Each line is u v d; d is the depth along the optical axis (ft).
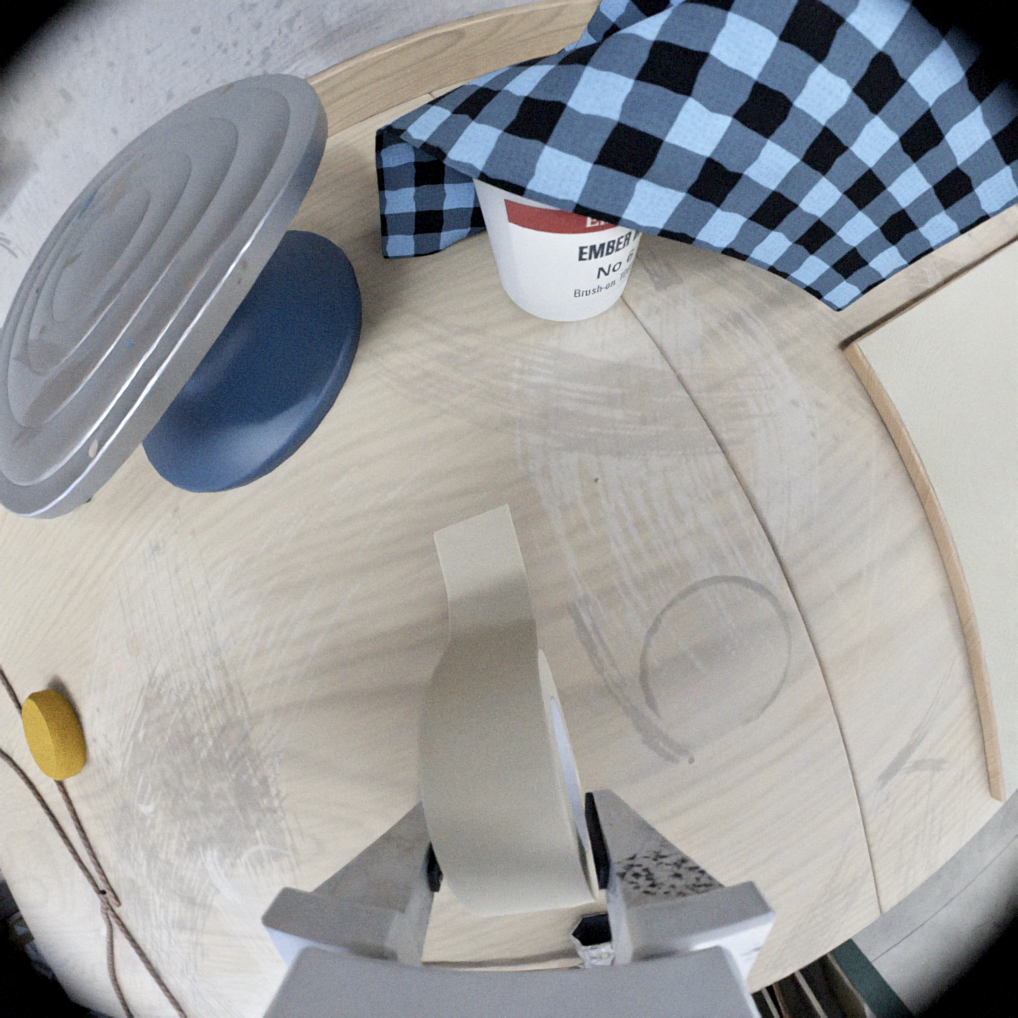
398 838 0.266
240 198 0.268
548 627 0.524
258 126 0.292
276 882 0.498
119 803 0.550
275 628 0.563
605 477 0.543
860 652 0.461
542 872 0.236
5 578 0.688
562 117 0.253
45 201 0.451
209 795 0.534
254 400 0.543
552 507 0.545
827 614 0.479
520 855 0.239
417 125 0.323
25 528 0.691
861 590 0.475
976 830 0.342
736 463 0.526
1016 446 0.417
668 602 0.511
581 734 0.498
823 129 0.204
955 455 0.440
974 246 0.513
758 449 0.524
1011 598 0.384
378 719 0.528
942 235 0.254
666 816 0.463
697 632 0.501
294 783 0.525
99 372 0.261
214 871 0.509
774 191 0.279
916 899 2.099
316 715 0.538
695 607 0.506
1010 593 0.386
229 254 0.255
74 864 0.537
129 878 0.519
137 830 0.536
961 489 0.431
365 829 0.504
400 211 0.532
